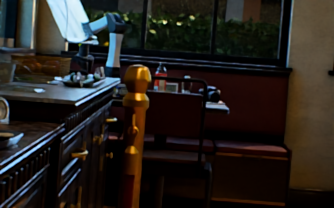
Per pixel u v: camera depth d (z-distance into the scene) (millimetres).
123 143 2091
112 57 5149
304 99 5990
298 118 5999
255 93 5909
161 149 4779
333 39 5963
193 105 4332
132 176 2053
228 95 5916
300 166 6019
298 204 6015
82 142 2862
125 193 2055
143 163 4464
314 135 6005
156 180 5079
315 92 5986
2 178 1597
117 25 5117
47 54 5909
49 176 2298
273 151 5514
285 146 5734
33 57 3686
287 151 5655
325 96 5987
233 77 5916
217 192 5546
